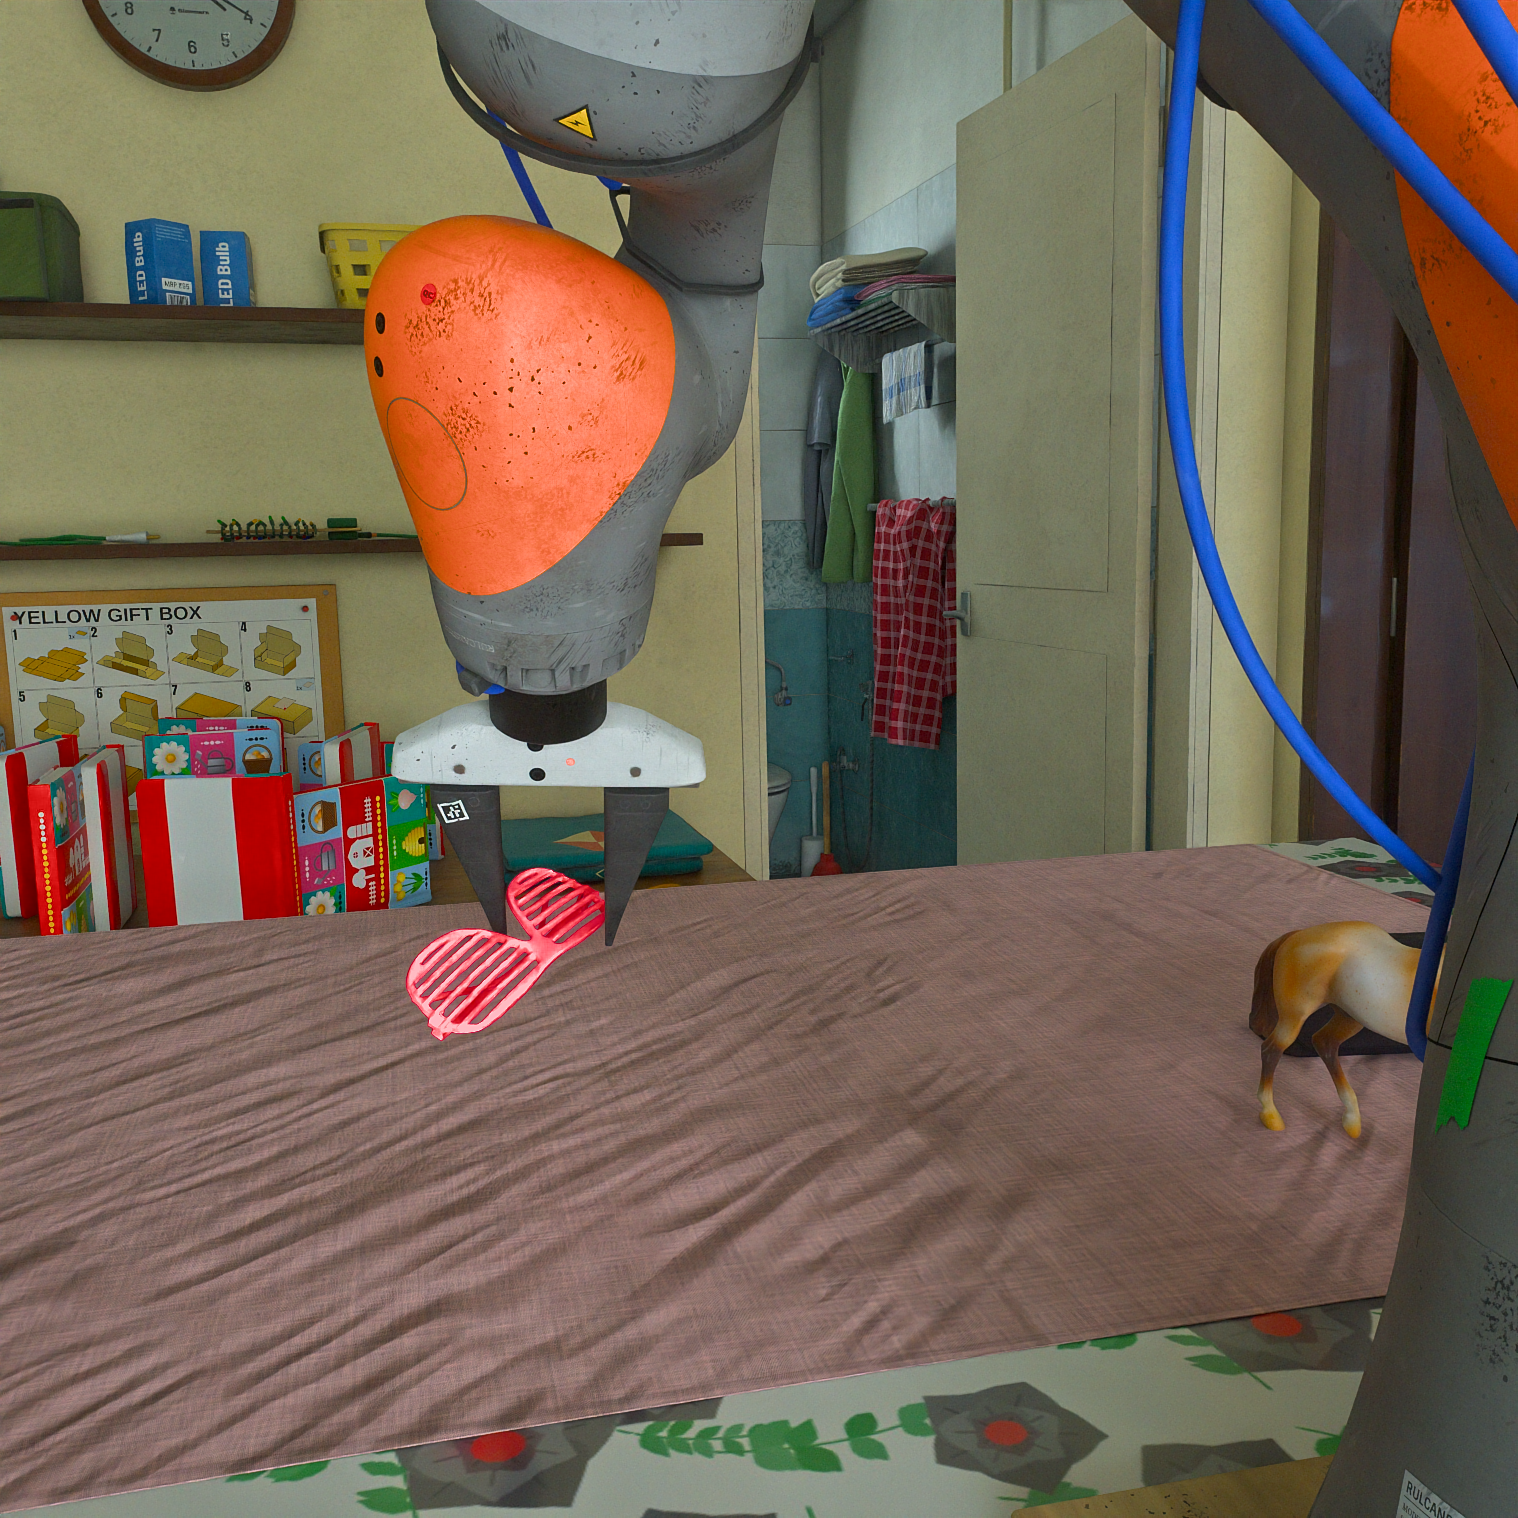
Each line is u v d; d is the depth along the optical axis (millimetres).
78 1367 651
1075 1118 895
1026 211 3102
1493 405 319
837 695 5180
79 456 2153
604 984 1178
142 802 1623
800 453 5141
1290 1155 838
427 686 2325
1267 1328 663
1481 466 341
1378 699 2657
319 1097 955
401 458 637
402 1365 645
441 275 586
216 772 1990
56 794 1595
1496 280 294
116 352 2147
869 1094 939
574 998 1145
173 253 1999
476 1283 714
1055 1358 642
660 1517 545
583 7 483
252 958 1274
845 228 4825
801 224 5038
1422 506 2581
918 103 4179
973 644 3477
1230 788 2729
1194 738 2697
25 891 1854
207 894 1628
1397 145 305
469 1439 594
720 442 694
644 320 619
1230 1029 1045
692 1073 981
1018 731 3285
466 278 582
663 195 592
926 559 4125
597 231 2299
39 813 1578
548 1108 927
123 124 2111
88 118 2098
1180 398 388
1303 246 2574
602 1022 1087
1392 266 333
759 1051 1020
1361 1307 679
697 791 2463
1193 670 2676
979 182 3296
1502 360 310
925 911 1380
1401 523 2609
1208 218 2564
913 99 4212
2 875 1848
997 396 3278
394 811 1836
